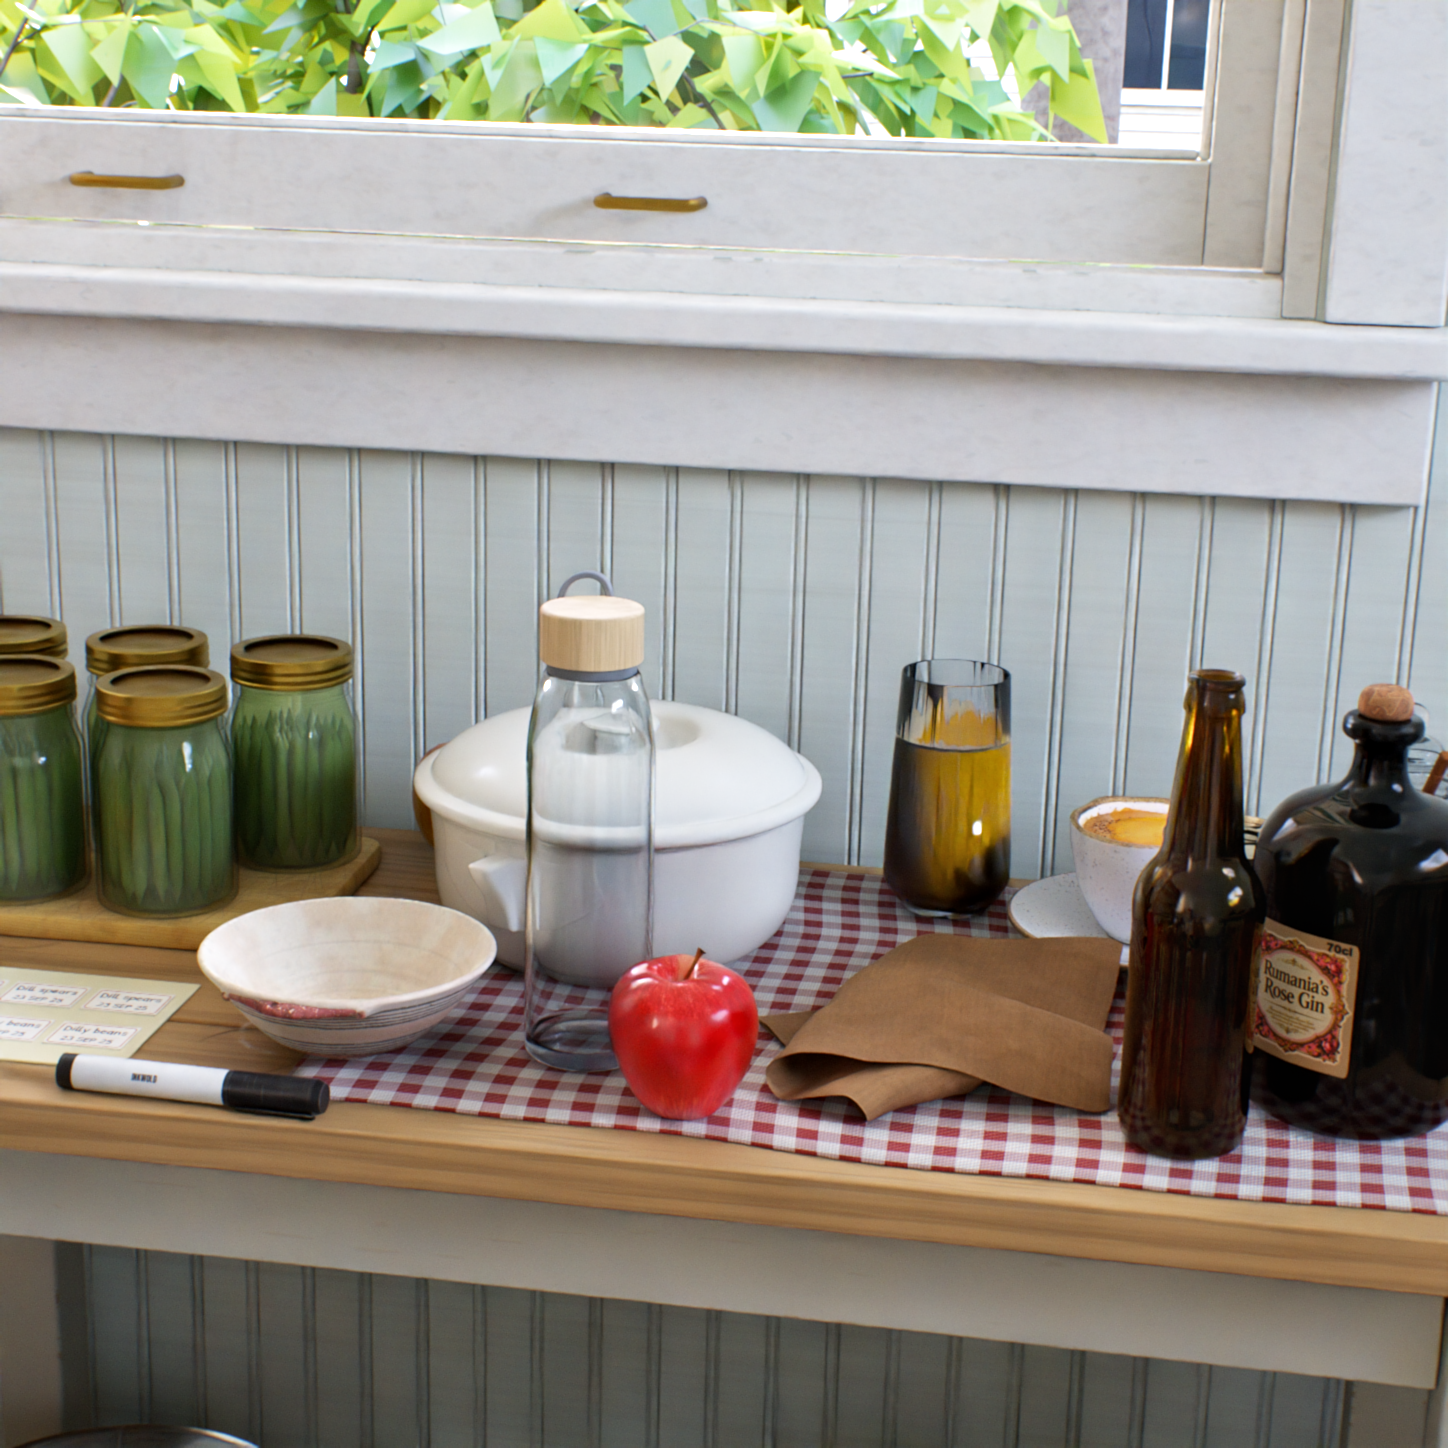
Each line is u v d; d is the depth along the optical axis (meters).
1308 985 1.207
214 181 1.629
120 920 1.434
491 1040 1.316
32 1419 1.743
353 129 1.619
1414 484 1.490
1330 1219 1.149
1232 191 1.524
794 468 1.550
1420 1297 1.177
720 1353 1.739
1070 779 1.589
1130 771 1.581
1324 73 1.455
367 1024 1.236
